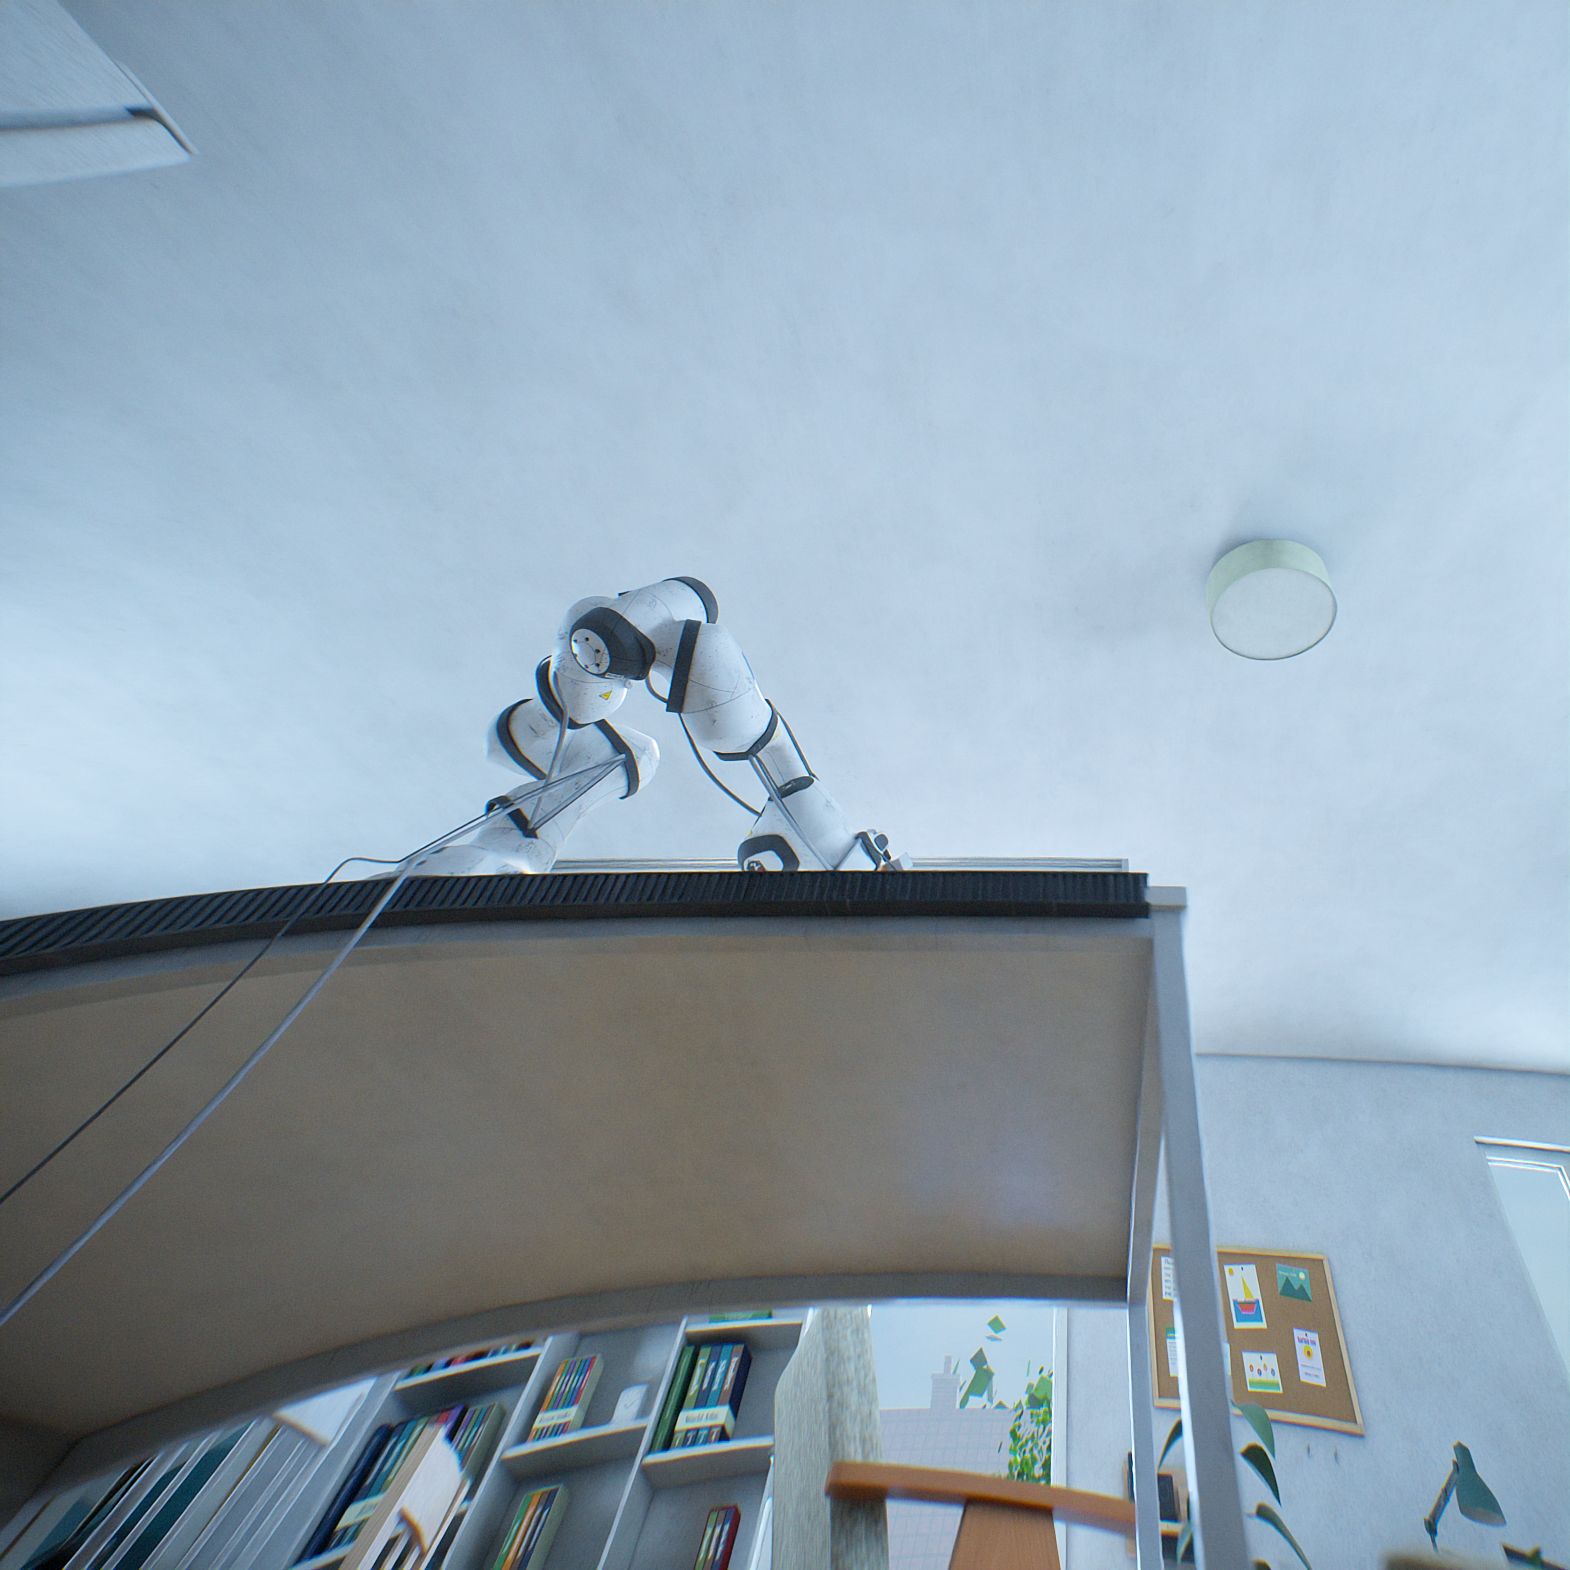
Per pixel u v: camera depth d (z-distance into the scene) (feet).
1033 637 11.554
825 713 12.497
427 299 9.081
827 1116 5.036
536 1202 5.634
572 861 9.024
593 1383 14.491
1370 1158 16.743
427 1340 6.431
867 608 11.323
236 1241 5.528
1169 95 7.783
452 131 8.178
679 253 8.704
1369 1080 17.703
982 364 9.281
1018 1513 6.811
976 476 10.098
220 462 10.300
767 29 7.593
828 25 7.558
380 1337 6.485
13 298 9.382
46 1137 4.689
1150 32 7.519
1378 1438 14.395
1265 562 10.051
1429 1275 15.608
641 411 9.731
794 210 8.429
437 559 11.016
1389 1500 14.070
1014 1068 4.673
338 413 9.876
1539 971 15.837
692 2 7.513
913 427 9.745
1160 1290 15.331
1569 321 8.903
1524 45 7.564
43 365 9.750
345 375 9.609
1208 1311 2.834
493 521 10.657
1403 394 9.387
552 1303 6.445
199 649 11.949
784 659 11.890
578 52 7.764
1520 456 9.800
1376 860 14.163
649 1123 5.088
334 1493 14.122
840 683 12.138
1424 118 7.863
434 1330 6.456
